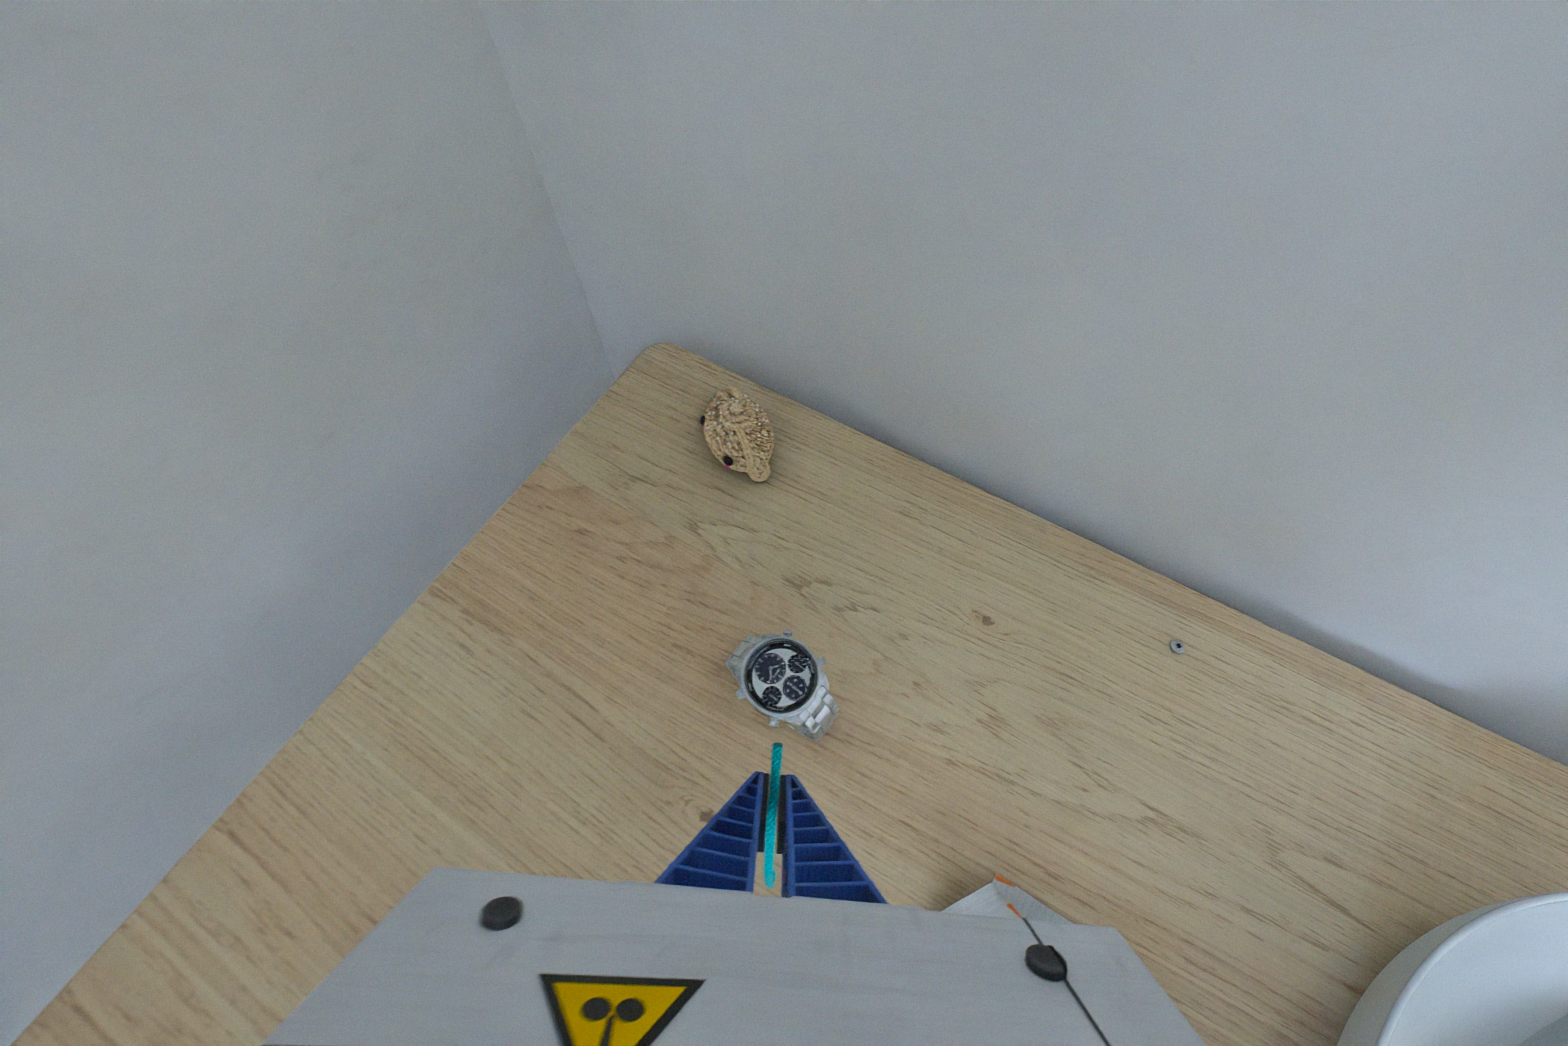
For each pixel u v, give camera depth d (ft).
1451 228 0.736
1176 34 0.731
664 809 1.163
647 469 1.509
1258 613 1.414
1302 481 1.097
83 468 1.022
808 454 1.528
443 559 1.864
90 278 0.928
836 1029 0.272
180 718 1.365
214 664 1.378
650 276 1.635
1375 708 1.243
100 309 0.953
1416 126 0.686
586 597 1.357
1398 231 0.763
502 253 1.551
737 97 1.096
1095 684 1.267
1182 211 0.869
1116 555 1.400
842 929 0.337
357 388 1.377
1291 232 0.822
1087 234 0.962
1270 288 0.886
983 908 1.012
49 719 1.144
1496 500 0.949
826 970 0.306
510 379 1.769
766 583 1.371
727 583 1.372
